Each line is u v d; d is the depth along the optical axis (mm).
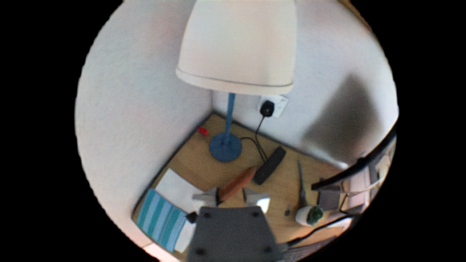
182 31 131
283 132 360
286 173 287
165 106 202
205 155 305
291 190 236
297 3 70
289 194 225
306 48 151
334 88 164
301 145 353
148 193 142
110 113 58
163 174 216
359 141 155
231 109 199
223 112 448
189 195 195
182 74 75
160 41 103
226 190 104
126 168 96
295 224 128
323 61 145
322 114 231
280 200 212
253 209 60
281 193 231
